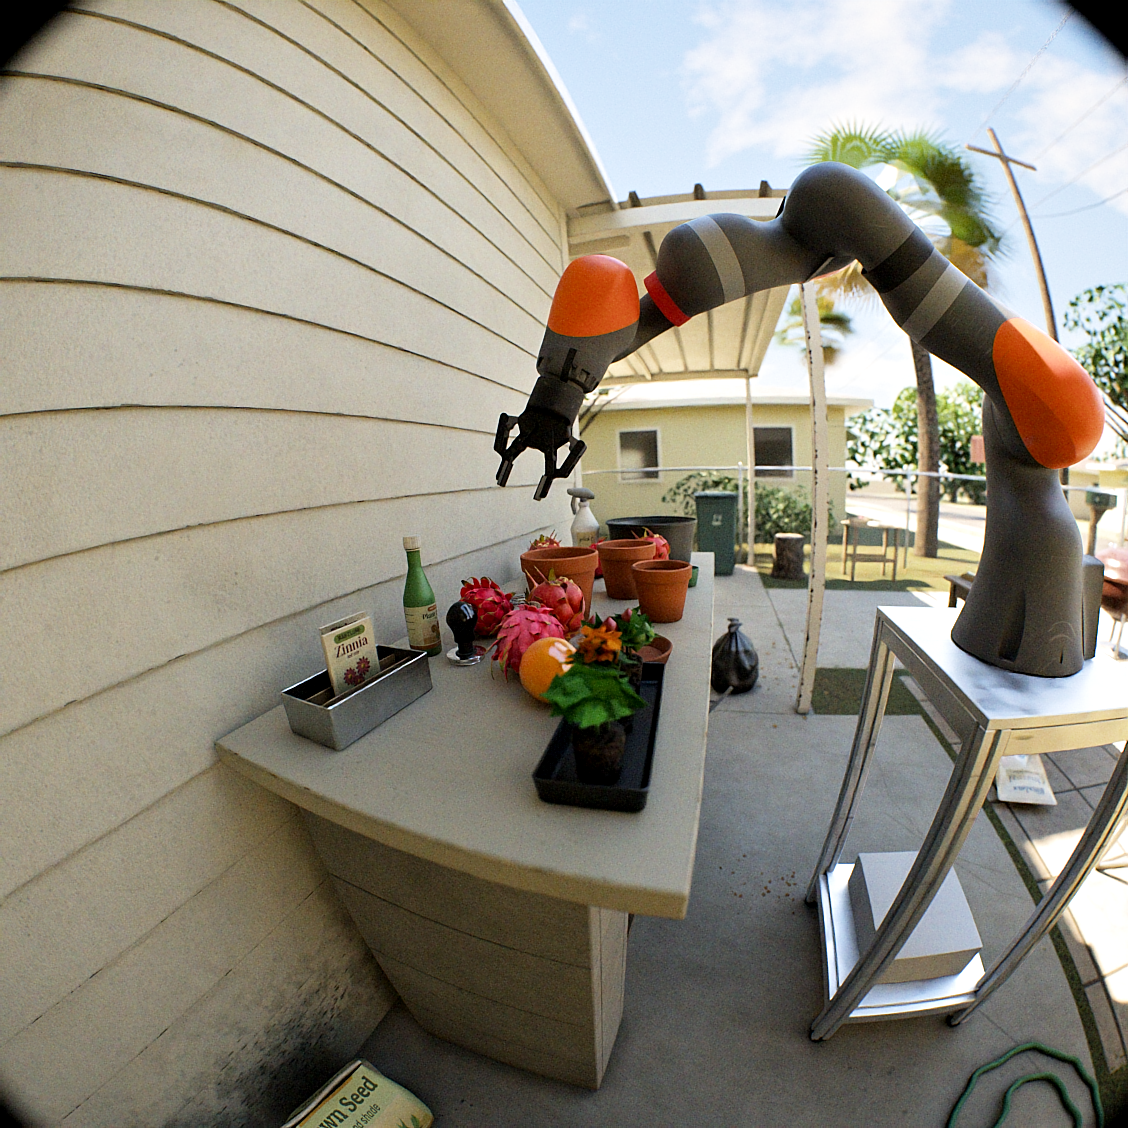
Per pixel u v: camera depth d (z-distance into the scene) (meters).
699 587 1.058
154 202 0.259
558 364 0.562
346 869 0.470
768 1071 0.483
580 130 1.031
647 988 0.743
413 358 0.828
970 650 0.475
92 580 0.305
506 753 0.436
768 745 1.652
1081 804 0.783
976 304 0.346
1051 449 0.337
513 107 0.921
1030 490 0.407
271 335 0.501
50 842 0.206
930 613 0.658
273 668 0.555
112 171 0.179
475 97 0.843
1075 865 0.302
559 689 0.366
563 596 0.670
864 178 0.338
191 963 0.325
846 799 0.792
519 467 1.341
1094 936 0.353
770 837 1.166
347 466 0.685
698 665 0.619
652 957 0.827
